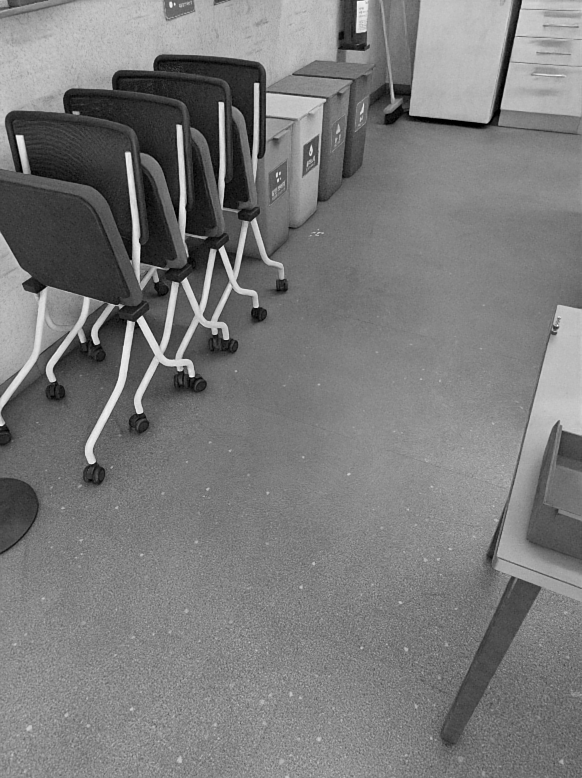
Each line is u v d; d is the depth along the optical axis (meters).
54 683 1.226
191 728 1.150
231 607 1.340
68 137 1.492
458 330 2.120
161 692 1.204
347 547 1.449
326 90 2.697
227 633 1.294
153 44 2.070
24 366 1.751
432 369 1.958
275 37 2.808
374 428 1.758
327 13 3.239
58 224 1.425
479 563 1.401
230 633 1.293
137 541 1.485
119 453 1.720
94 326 1.996
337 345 2.079
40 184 1.365
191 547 1.466
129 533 1.504
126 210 1.509
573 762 1.082
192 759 1.109
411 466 1.640
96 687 1.216
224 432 1.769
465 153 3.457
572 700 1.163
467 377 1.920
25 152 1.550
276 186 2.416
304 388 1.909
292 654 1.253
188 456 1.700
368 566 1.406
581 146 3.472
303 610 1.328
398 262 2.510
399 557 1.422
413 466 1.639
